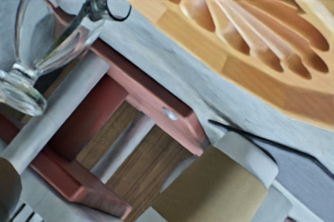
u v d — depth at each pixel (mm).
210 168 389
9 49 817
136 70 499
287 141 329
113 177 832
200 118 506
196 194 383
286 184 458
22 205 554
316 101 153
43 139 515
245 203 386
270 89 172
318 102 152
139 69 499
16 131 537
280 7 132
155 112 607
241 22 157
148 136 838
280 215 555
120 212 662
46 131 513
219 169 386
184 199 384
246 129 391
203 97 403
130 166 832
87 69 516
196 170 394
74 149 615
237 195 383
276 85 170
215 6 161
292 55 154
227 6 152
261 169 389
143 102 606
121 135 720
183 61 344
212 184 383
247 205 387
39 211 522
